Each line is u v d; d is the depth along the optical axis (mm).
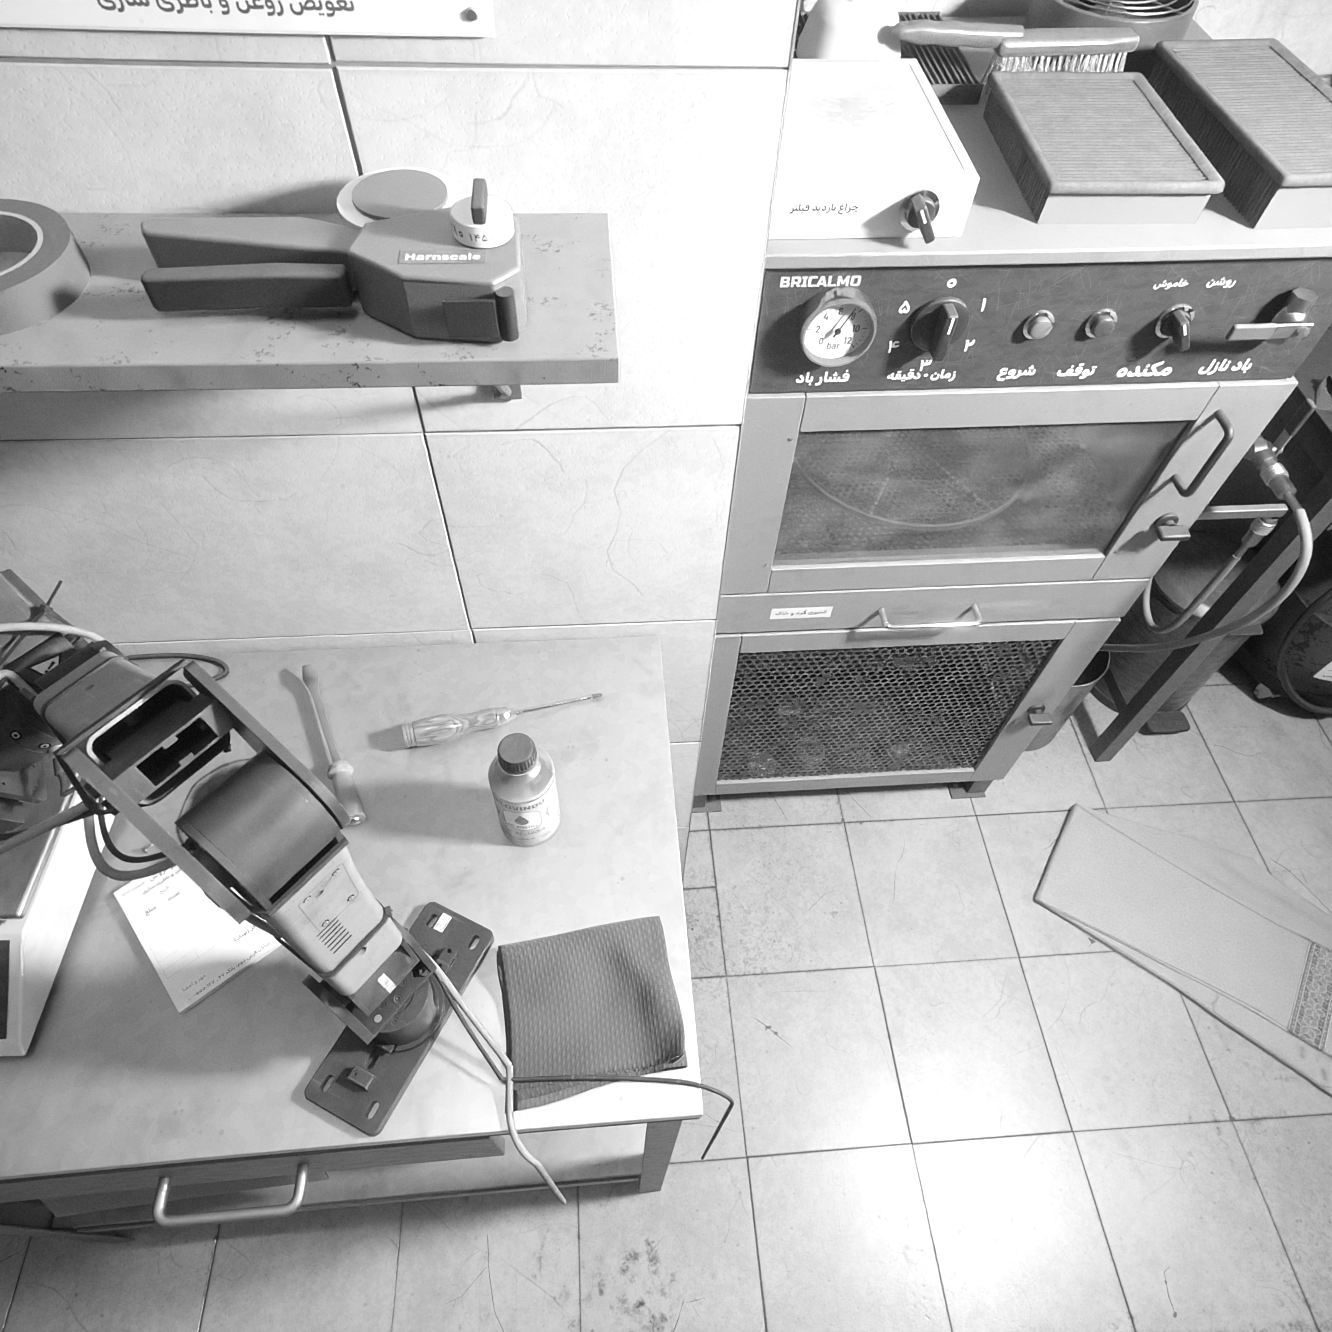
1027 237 868
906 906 1761
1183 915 1753
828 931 1727
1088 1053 1616
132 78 559
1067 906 1755
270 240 545
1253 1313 1407
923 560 1237
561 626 1043
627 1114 767
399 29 543
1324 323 963
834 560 1232
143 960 828
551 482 856
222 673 1005
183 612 971
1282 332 920
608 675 1028
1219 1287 1425
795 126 865
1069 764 1959
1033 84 974
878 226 848
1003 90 953
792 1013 1637
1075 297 911
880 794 1901
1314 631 1874
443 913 851
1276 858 1848
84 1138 745
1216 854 1838
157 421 767
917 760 1733
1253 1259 1448
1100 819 1870
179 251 553
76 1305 1365
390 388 756
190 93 568
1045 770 1948
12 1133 746
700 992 1653
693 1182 1478
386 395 762
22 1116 753
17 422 758
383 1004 737
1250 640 2035
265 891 481
